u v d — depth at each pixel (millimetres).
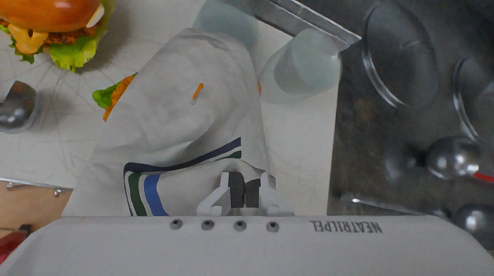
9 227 930
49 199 991
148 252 103
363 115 476
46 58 266
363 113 477
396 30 522
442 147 484
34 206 969
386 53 503
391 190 478
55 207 995
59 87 267
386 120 502
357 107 472
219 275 94
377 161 474
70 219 120
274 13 376
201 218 119
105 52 291
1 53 251
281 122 380
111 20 299
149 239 108
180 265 98
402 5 566
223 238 108
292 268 95
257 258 99
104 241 108
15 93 212
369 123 480
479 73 652
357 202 437
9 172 240
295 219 116
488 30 760
